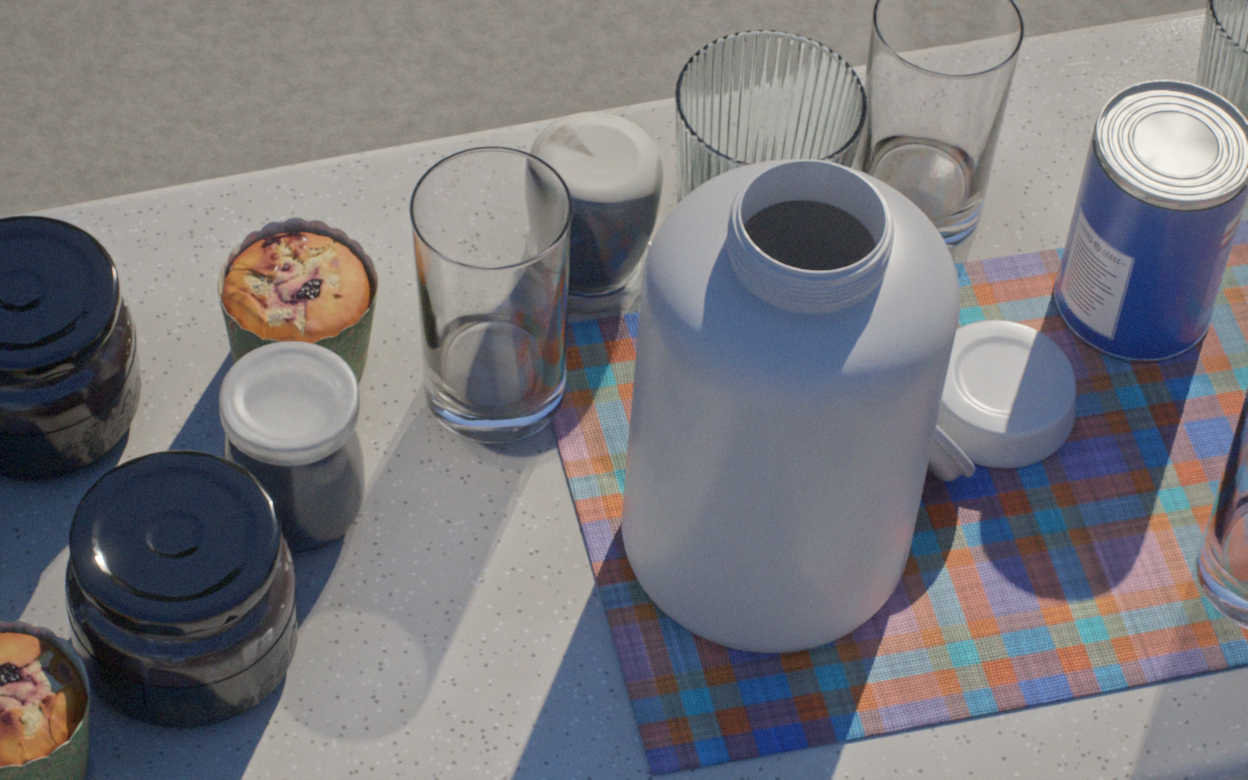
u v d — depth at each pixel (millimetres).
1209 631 1361
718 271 1215
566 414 1414
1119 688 1341
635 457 1298
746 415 1208
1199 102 1404
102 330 1330
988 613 1360
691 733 1315
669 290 1217
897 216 1239
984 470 1408
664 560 1311
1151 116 1397
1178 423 1430
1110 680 1342
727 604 1306
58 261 1351
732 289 1210
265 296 1381
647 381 1251
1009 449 1399
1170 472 1413
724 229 1228
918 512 1392
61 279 1345
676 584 1316
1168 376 1446
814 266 1321
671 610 1332
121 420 1375
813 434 1211
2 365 1315
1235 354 1457
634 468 1304
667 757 1308
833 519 1258
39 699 1249
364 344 1400
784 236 1308
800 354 1196
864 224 1234
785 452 1220
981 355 1420
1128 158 1380
